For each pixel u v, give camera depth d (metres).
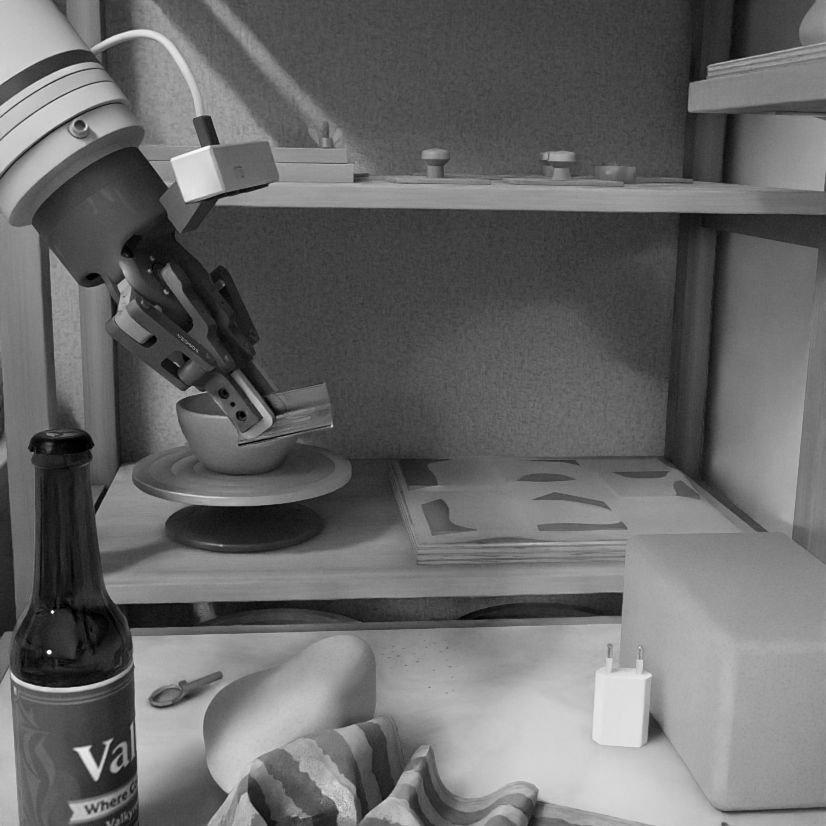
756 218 1.149
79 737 0.574
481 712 0.788
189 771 0.706
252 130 1.276
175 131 1.268
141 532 1.079
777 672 0.651
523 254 1.338
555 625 0.935
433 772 0.667
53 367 0.933
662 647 0.754
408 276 1.329
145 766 0.711
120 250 0.643
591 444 1.396
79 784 0.580
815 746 0.663
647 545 0.807
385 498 1.198
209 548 1.028
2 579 1.150
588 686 0.829
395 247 1.320
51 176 0.640
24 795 0.589
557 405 1.381
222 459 1.037
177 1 1.240
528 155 1.314
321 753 0.627
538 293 1.350
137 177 0.654
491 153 1.309
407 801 0.617
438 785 0.668
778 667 0.650
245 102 1.269
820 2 0.803
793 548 0.806
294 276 1.315
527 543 1.014
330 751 0.629
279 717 0.645
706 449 1.401
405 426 1.367
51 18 0.648
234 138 1.276
